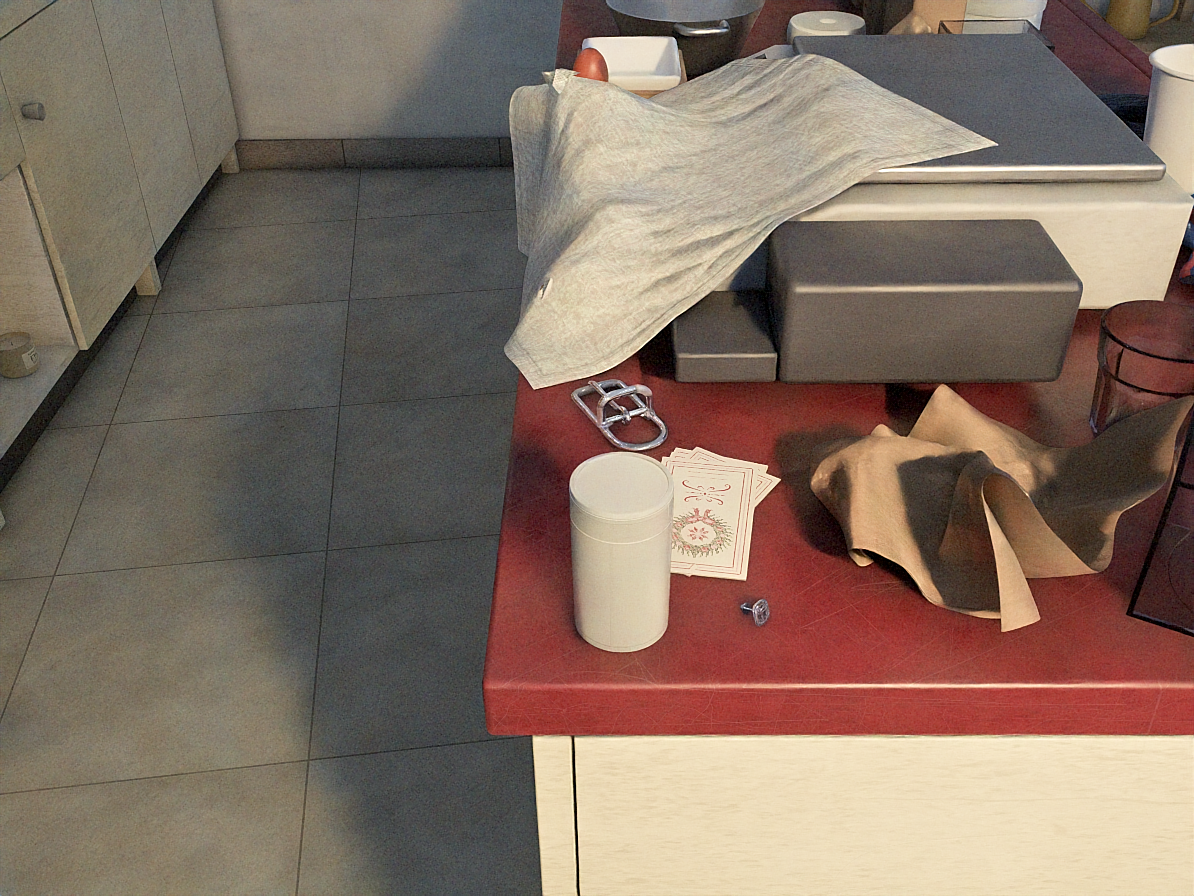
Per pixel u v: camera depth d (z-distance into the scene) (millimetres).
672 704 490
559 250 762
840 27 1162
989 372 643
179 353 2499
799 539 559
